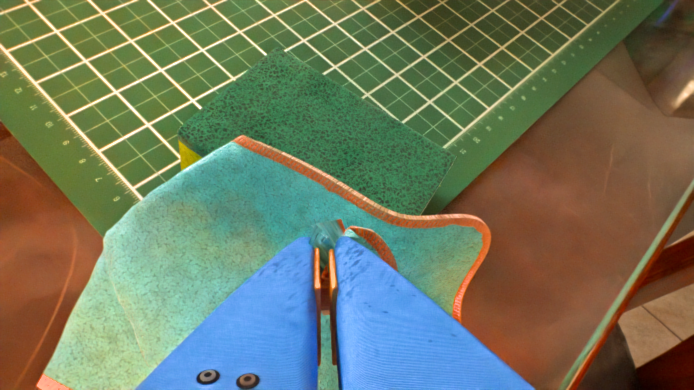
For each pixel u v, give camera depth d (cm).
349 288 10.8
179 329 18.1
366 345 8.9
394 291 10.7
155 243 19.1
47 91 23.8
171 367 8.2
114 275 18.7
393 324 9.5
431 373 8.2
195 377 8.0
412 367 8.3
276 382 7.9
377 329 9.3
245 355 8.5
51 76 24.2
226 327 9.3
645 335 115.0
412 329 9.3
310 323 9.7
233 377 8.0
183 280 19.1
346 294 10.7
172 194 19.3
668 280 55.2
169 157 23.2
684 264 52.5
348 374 8.5
